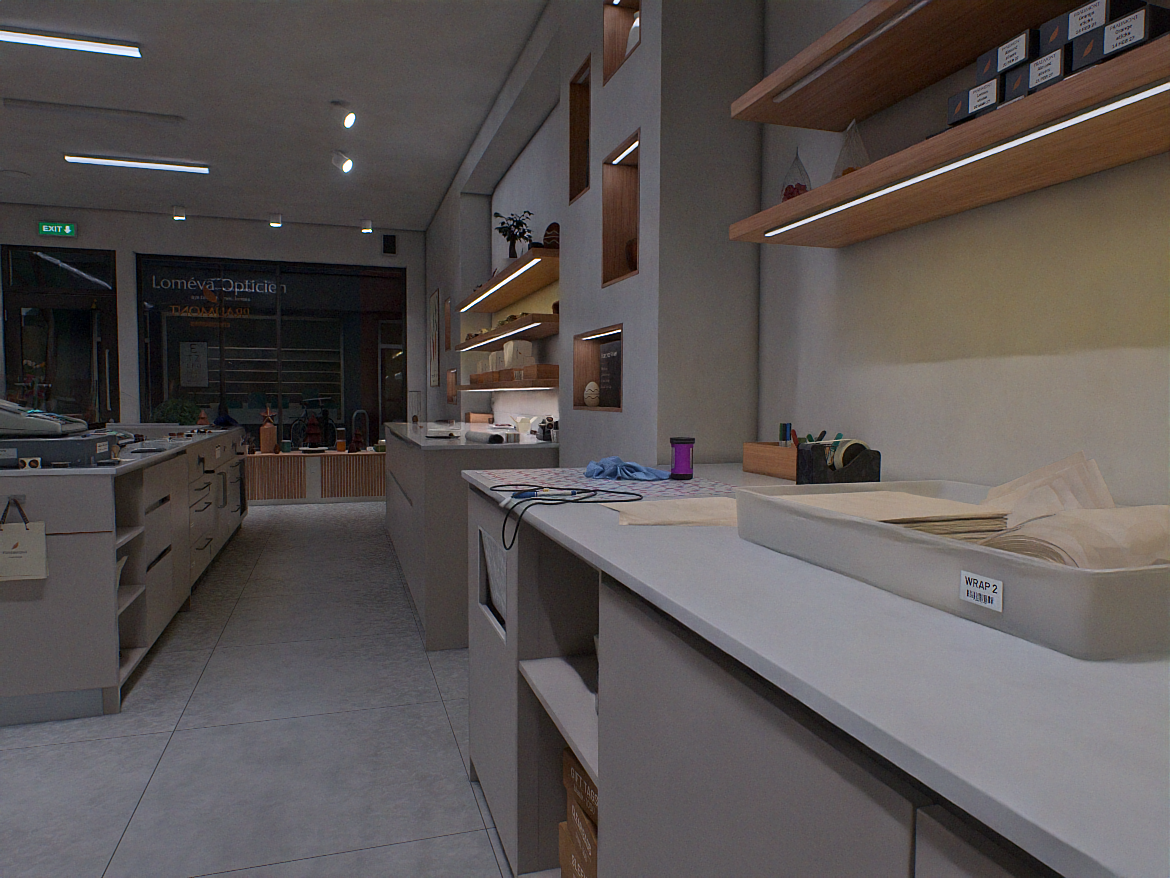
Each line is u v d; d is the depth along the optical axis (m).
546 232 3.879
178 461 3.840
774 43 2.454
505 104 4.619
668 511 1.443
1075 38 1.184
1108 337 1.402
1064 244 1.484
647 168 2.525
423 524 3.484
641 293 2.588
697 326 2.497
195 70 4.471
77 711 2.723
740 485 1.913
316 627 3.803
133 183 6.876
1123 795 0.425
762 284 2.540
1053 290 1.508
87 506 2.688
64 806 2.141
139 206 7.717
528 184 5.106
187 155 6.062
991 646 0.680
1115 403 1.391
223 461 5.330
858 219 1.799
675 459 2.014
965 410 1.724
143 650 3.151
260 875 1.838
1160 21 1.090
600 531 1.249
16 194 7.278
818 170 2.238
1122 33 1.117
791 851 0.648
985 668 0.624
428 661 3.325
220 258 8.313
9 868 1.860
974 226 1.693
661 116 2.421
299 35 4.029
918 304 1.859
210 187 6.995
